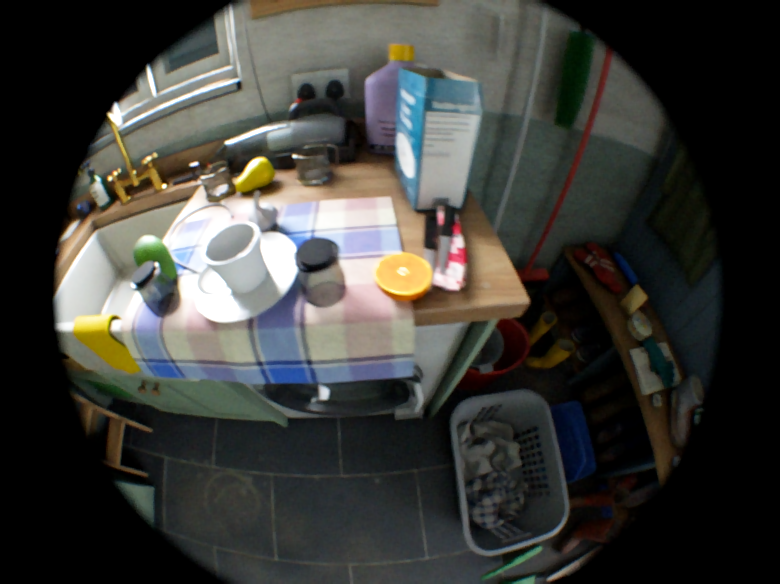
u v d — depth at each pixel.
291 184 0.547
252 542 0.707
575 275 1.284
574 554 0.625
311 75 0.515
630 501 0.616
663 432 0.557
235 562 0.627
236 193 0.537
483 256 0.409
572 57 0.429
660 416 0.596
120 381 0.647
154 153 0.541
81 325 0.335
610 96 0.558
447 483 0.919
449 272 0.363
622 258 1.025
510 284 0.374
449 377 0.745
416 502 0.872
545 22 0.367
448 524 0.807
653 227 0.794
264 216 0.404
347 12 0.413
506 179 0.781
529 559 0.660
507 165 0.815
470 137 0.369
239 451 0.961
